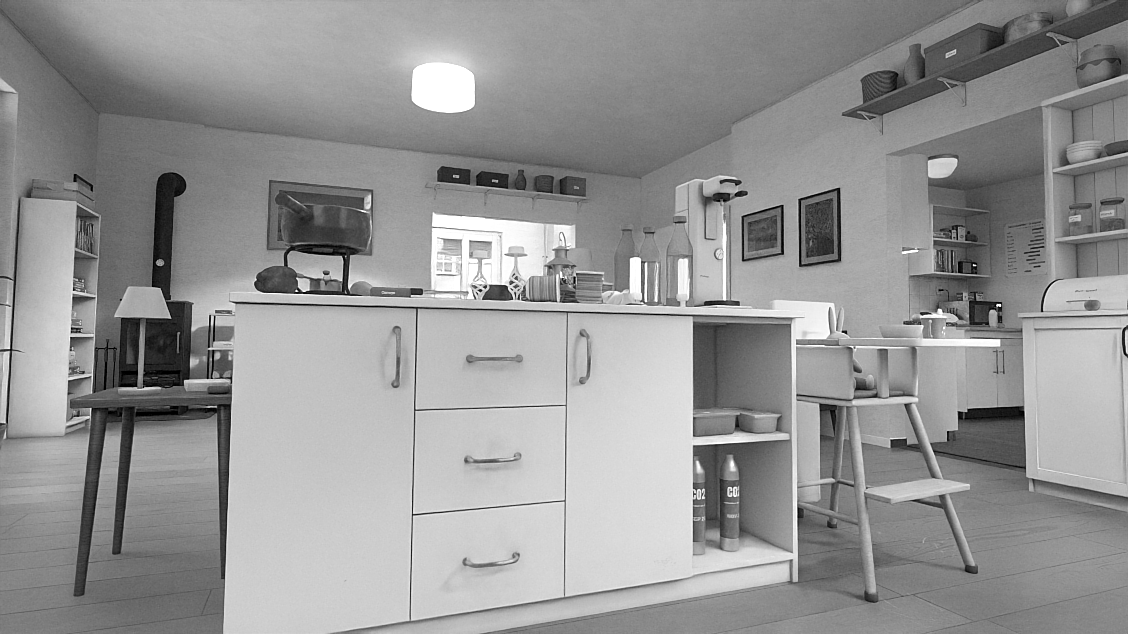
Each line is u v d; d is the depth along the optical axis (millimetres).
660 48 4647
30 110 4663
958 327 6124
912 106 4344
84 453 3900
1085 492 2948
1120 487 2795
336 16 4232
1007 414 6355
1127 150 3052
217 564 2039
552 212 7856
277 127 6504
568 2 4025
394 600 1477
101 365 6033
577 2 4023
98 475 1823
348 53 4784
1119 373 2817
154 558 2088
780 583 1930
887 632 1612
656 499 1750
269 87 5456
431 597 1509
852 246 4793
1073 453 2977
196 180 6402
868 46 4581
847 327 4815
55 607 1707
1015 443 4673
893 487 1954
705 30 4370
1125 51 3203
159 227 5939
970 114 3955
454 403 1550
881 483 3307
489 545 1567
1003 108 3766
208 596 1790
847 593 1859
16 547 2180
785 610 1737
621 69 5016
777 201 5587
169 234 5990
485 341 1586
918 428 2115
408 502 1499
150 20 4313
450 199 7378
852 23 4252
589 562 1666
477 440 1568
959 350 6109
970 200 6989
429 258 7256
